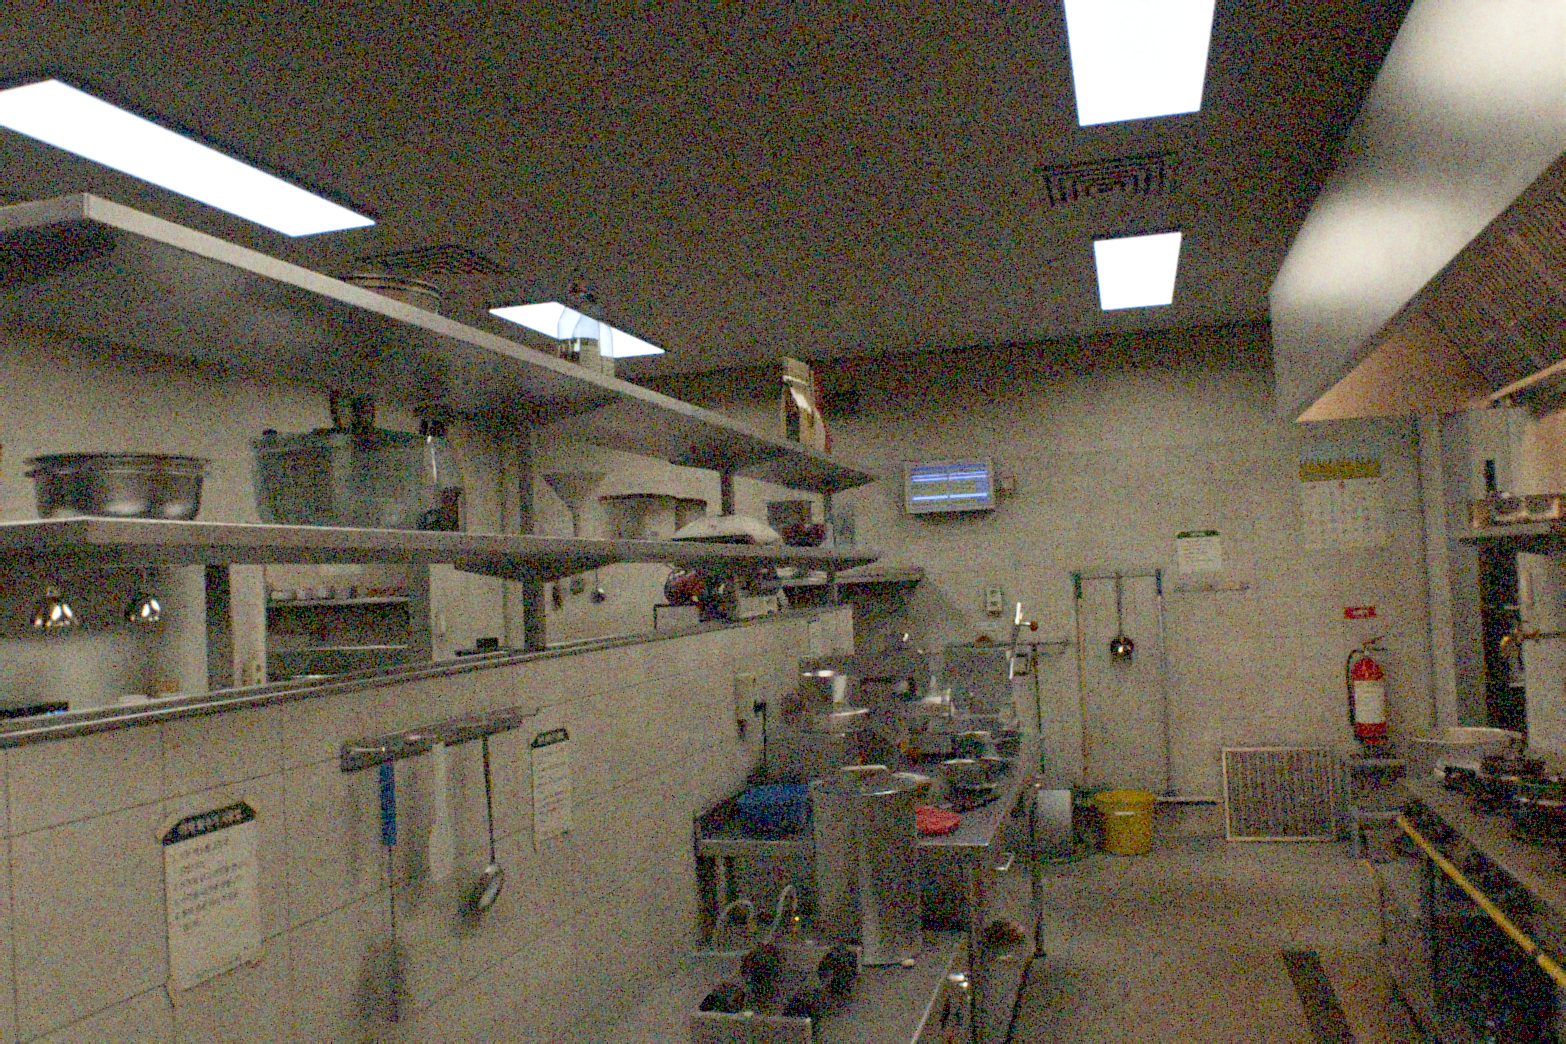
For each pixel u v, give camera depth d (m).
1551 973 2.009
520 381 2.088
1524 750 3.453
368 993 1.659
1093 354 6.345
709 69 2.811
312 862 1.564
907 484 6.477
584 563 2.311
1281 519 6.074
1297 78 2.996
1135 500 6.267
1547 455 4.078
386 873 1.717
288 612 7.617
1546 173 1.564
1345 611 5.980
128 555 1.319
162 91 2.759
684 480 6.931
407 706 1.793
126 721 1.279
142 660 4.992
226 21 2.440
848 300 5.277
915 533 6.569
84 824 1.222
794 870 2.900
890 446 6.619
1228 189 3.898
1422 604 5.886
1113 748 6.259
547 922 2.171
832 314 5.548
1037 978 4.149
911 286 5.068
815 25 2.607
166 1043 1.306
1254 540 6.105
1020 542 6.418
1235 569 6.126
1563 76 1.464
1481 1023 3.019
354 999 1.628
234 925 1.417
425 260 4.259
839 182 3.676
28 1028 1.140
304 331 1.611
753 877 2.926
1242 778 6.044
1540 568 4.215
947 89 2.991
